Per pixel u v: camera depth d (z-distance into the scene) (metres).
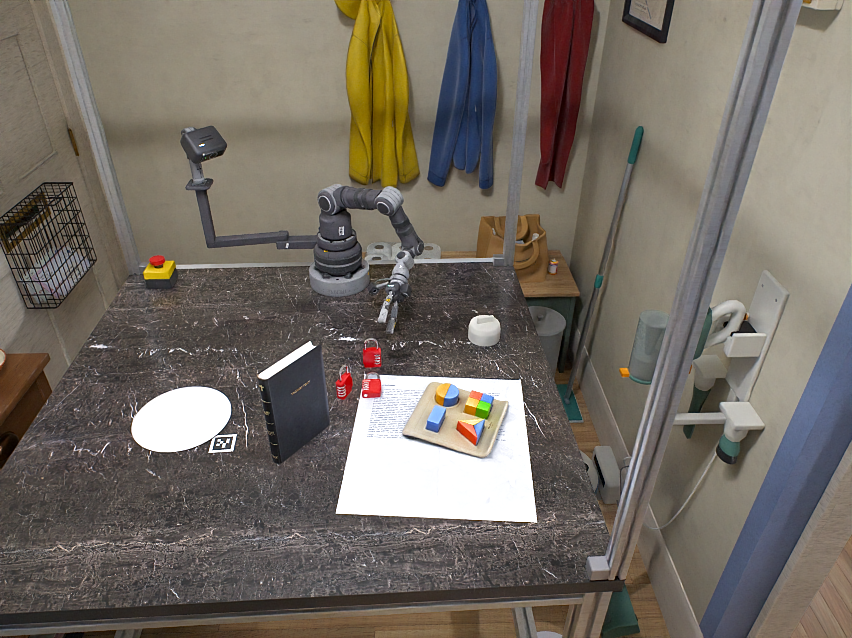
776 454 1.355
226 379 1.441
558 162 2.702
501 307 1.704
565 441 1.287
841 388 1.179
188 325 1.619
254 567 1.040
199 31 2.405
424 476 1.206
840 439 1.255
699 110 1.688
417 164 2.699
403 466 1.226
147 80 2.497
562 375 2.911
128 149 2.647
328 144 2.668
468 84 2.434
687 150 1.762
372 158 2.597
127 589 1.005
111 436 1.287
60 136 2.389
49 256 2.117
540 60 2.417
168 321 1.633
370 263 1.906
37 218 2.230
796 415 1.284
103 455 1.243
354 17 2.325
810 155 1.229
